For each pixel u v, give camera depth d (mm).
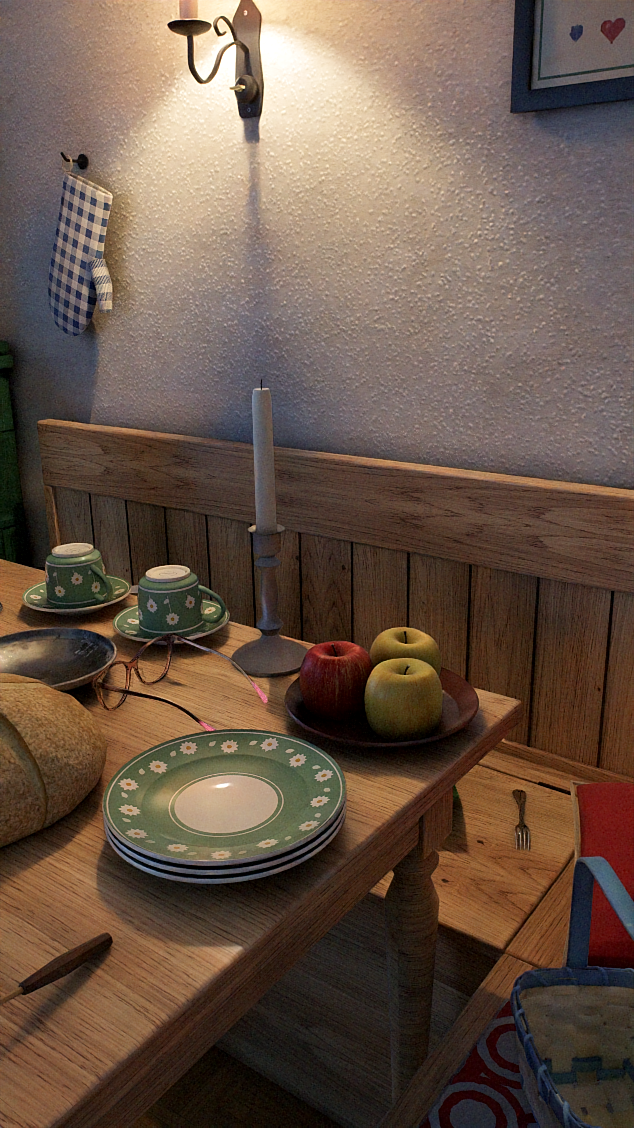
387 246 1403
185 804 738
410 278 1393
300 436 1598
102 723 921
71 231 1728
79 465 1876
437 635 1463
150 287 1720
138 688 997
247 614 1707
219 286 1620
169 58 1557
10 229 1915
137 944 617
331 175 1429
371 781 807
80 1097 504
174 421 1773
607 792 1171
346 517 1501
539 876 1144
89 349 1865
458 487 1362
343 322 1485
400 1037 1051
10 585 1335
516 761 1410
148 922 638
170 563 1799
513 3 1202
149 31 1567
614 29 1126
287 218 1498
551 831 1235
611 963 926
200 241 1619
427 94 1303
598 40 1140
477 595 1400
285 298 1541
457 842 1215
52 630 1085
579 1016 843
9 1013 561
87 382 1894
